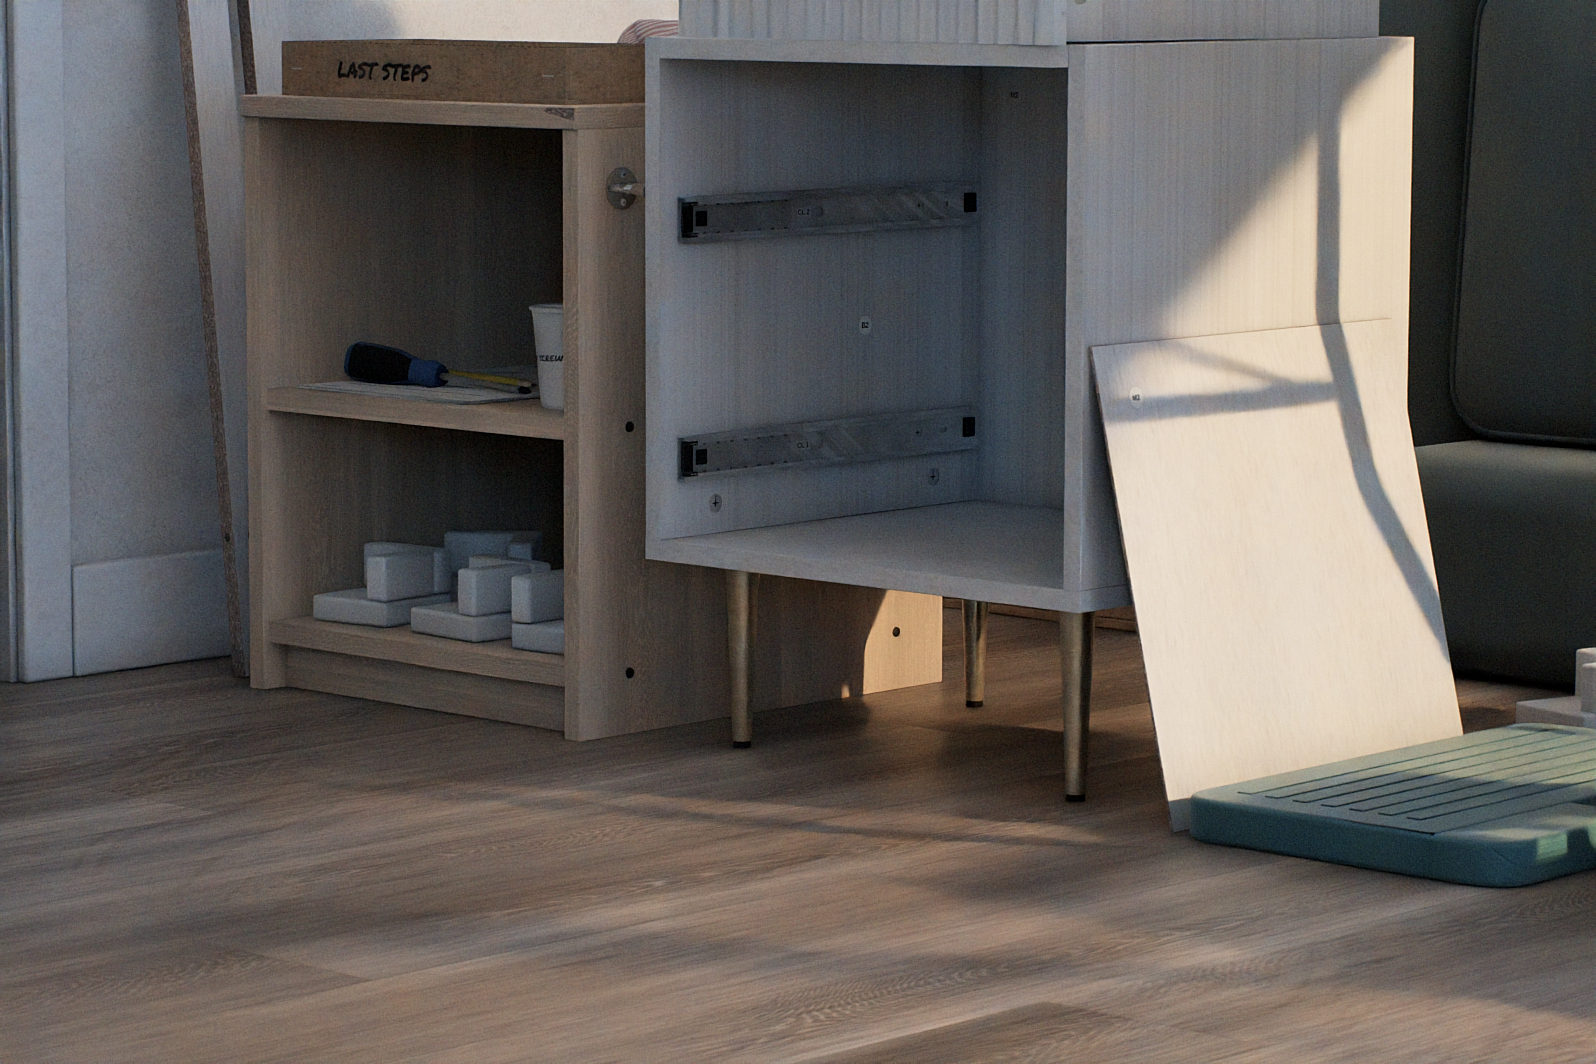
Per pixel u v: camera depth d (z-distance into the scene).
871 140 3.845
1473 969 2.938
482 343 4.179
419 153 4.106
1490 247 4.198
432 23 4.352
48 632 4.067
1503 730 3.636
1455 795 3.350
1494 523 4.042
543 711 3.829
